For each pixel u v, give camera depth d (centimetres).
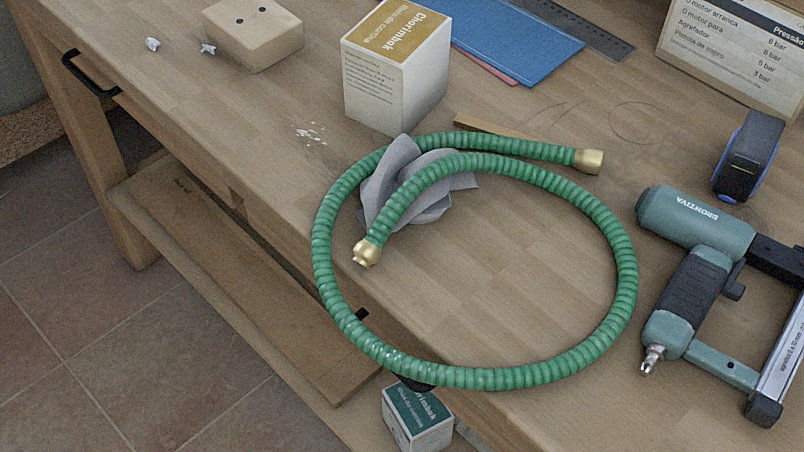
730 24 76.1
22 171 185.4
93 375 152.2
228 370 152.9
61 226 175.1
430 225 70.6
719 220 65.7
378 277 67.0
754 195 72.9
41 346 156.1
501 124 78.7
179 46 86.2
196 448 143.0
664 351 60.4
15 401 148.8
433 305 65.3
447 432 111.8
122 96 99.8
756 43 75.2
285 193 72.9
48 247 171.5
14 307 161.8
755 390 58.1
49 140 167.4
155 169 150.7
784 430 58.5
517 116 79.5
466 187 73.1
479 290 66.2
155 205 142.7
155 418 146.6
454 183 72.9
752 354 62.5
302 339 125.3
